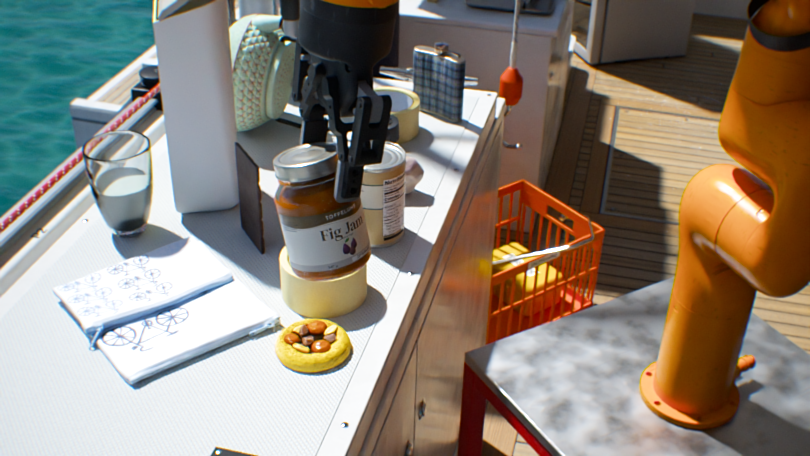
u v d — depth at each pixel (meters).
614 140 3.329
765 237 0.949
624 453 1.115
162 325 1.043
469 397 1.287
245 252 1.178
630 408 1.180
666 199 2.997
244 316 1.051
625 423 1.158
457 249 1.380
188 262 1.130
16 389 0.957
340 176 0.785
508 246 2.586
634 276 2.639
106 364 0.995
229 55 1.141
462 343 1.599
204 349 1.007
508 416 1.207
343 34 0.726
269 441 0.909
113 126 1.384
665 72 3.856
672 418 1.154
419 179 1.285
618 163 3.189
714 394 1.143
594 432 1.144
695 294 1.079
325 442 0.912
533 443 1.168
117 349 1.002
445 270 1.300
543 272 2.487
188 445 0.901
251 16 1.375
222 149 1.185
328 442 0.912
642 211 2.932
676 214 2.922
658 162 3.202
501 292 2.233
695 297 1.080
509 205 2.580
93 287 1.085
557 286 2.357
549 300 2.488
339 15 0.718
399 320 1.073
